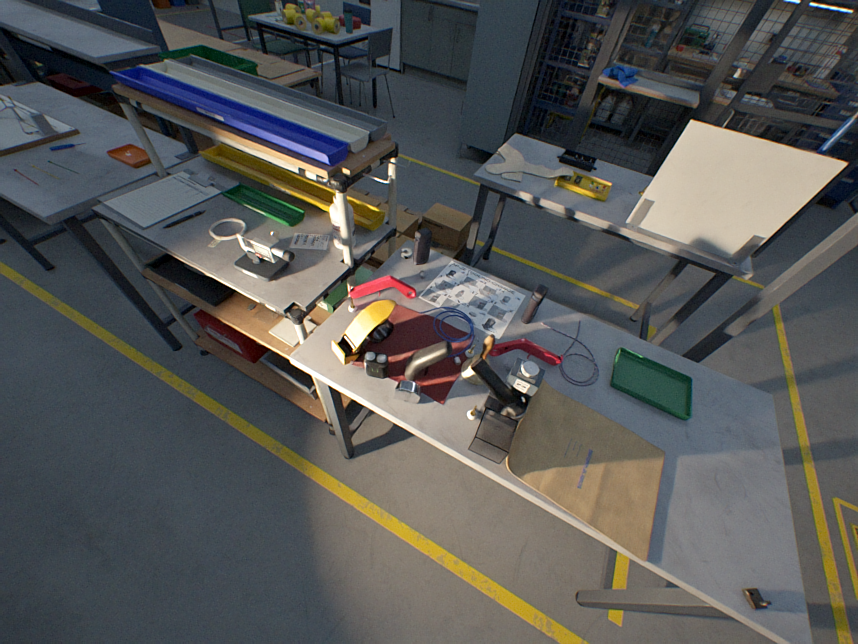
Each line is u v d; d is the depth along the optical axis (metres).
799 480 1.693
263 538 1.318
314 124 0.975
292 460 1.506
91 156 1.337
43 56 2.329
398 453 1.573
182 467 1.444
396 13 4.524
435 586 1.280
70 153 1.335
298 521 1.365
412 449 1.591
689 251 1.354
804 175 1.089
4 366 1.639
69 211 1.143
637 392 0.902
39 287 1.949
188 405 1.612
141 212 1.106
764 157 1.106
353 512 1.405
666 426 0.851
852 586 1.423
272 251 0.924
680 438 0.834
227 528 1.326
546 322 1.031
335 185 0.858
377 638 1.173
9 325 1.779
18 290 1.922
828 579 1.430
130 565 1.227
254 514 1.364
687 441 0.831
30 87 1.655
